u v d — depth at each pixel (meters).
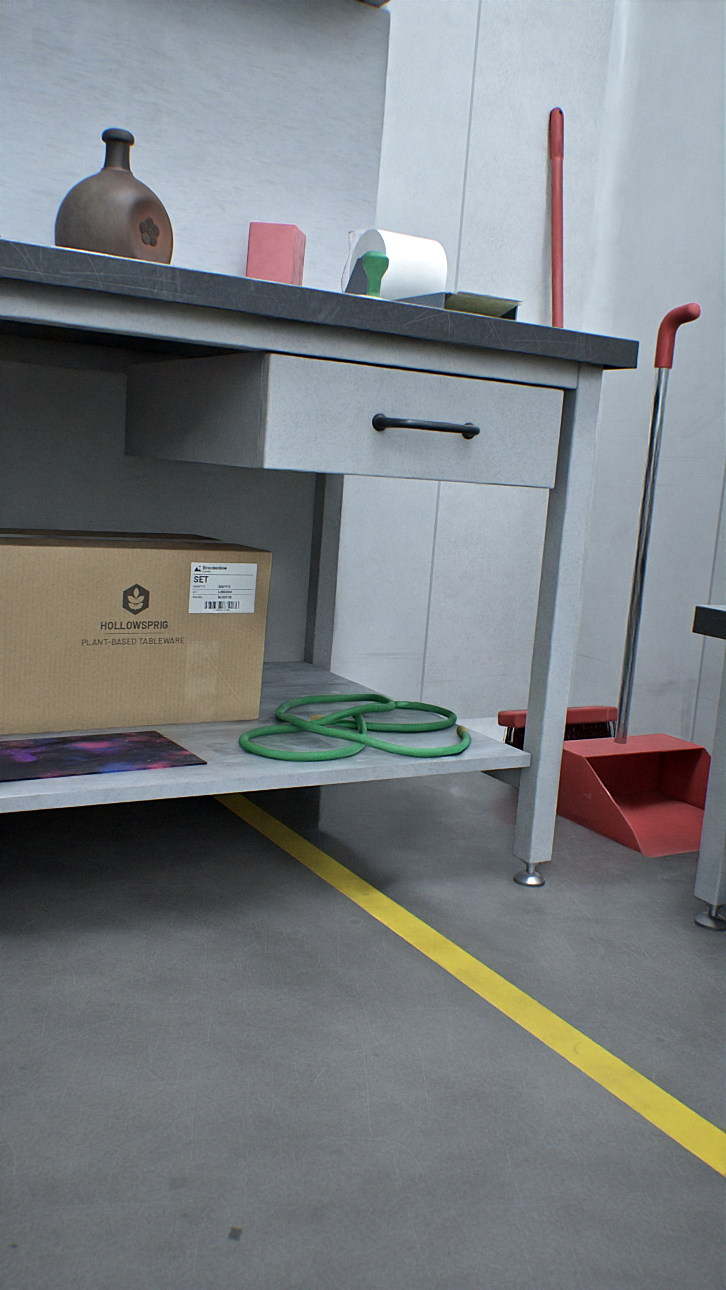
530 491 2.405
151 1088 1.021
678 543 2.229
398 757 1.500
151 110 1.790
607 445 2.397
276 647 2.168
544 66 2.237
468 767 1.522
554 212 2.254
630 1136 1.003
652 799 2.066
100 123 1.755
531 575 2.446
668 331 1.880
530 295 2.317
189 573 1.553
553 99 2.261
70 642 1.483
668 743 2.027
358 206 1.997
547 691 1.542
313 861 1.627
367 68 1.959
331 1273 0.806
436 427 1.328
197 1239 0.831
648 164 2.281
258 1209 0.869
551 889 1.589
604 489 2.408
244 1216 0.859
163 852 1.618
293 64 1.892
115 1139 0.942
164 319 1.190
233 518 2.077
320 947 1.343
